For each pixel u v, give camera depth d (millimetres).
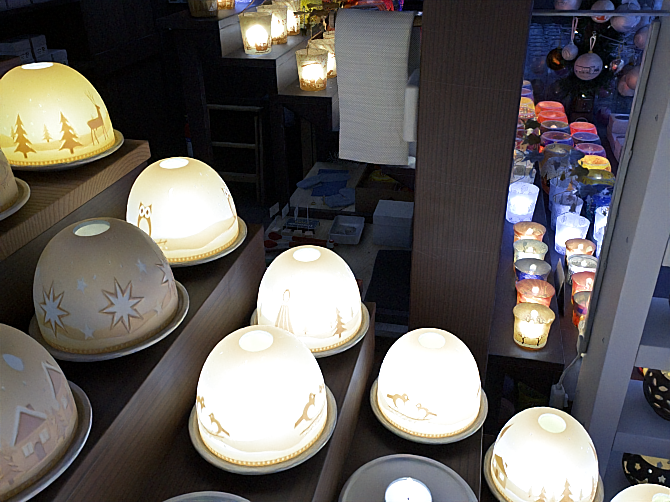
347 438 550
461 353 566
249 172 4142
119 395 407
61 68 533
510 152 624
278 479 442
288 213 2138
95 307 413
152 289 435
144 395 421
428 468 533
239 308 584
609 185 1729
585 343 910
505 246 1317
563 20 3262
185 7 3707
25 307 470
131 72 3475
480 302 716
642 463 908
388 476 526
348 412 542
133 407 409
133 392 409
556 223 1420
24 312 470
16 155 523
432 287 722
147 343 432
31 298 476
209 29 1299
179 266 530
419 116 629
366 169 2223
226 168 4169
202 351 510
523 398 1263
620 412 833
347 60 683
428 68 603
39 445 329
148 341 434
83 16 2628
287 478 443
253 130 3987
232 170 4166
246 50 1329
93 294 412
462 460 555
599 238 1519
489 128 617
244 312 598
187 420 495
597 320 864
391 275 1768
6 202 448
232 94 3902
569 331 1172
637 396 910
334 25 681
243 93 3881
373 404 599
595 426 853
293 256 557
